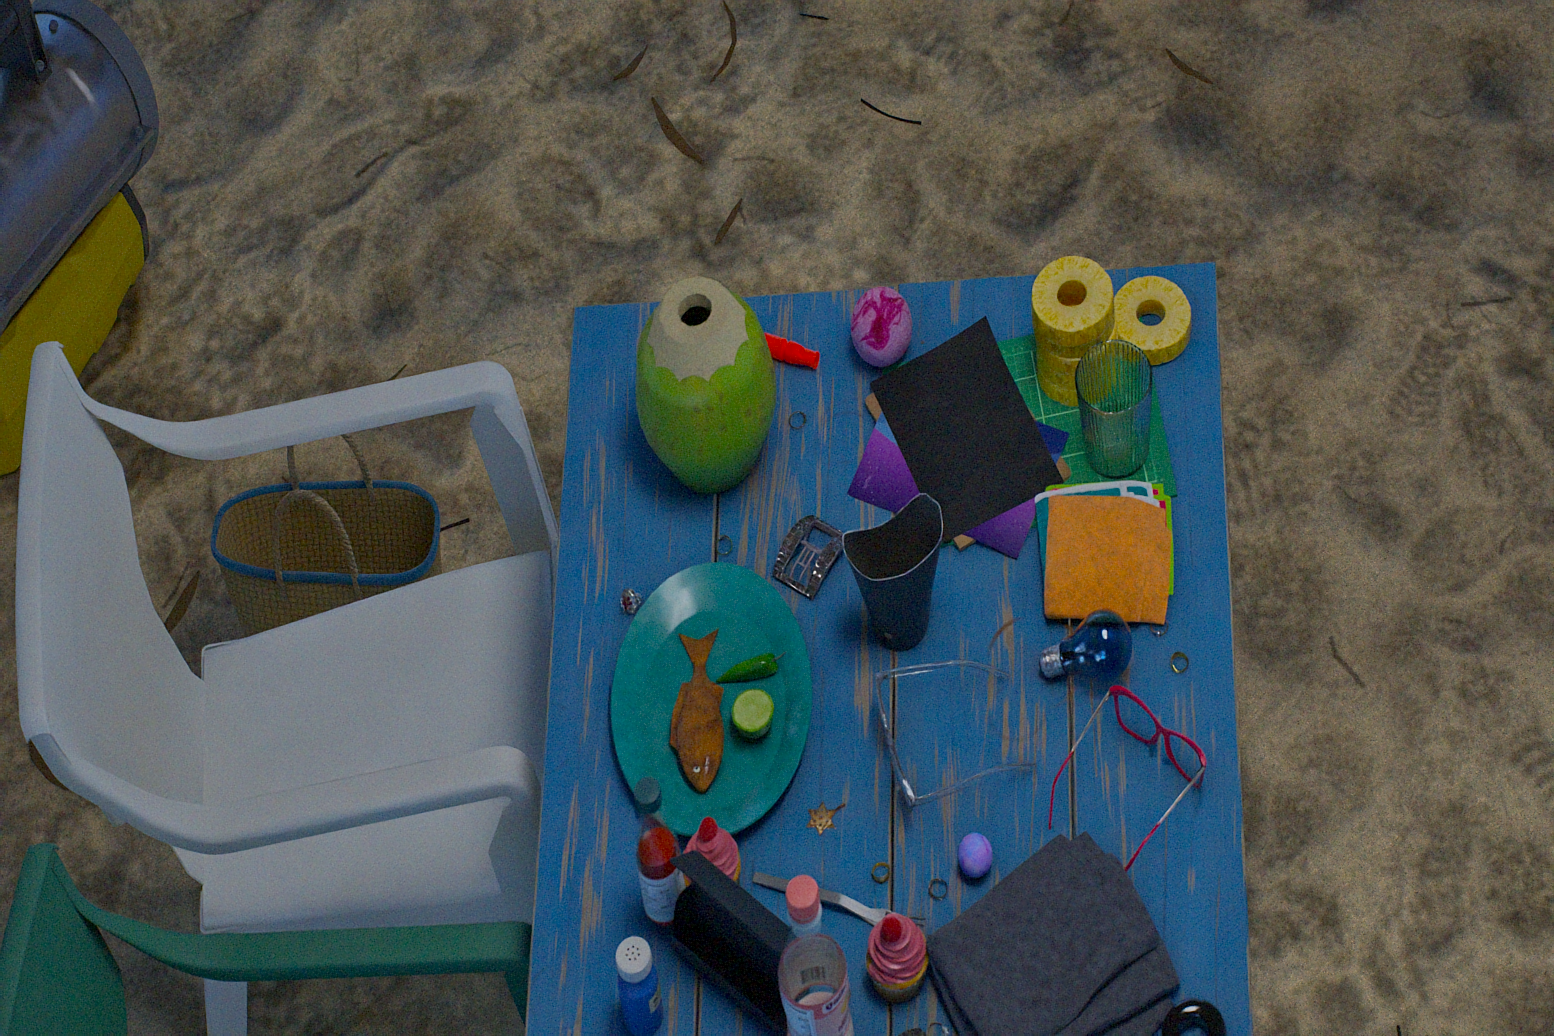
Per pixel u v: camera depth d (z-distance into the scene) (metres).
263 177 5.789
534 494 4.817
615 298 5.578
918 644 4.213
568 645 4.267
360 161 5.779
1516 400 5.291
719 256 5.598
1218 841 4.034
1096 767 4.101
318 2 5.971
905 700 4.175
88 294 5.541
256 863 4.595
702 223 5.634
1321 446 5.286
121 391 5.592
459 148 5.769
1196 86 5.667
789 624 4.226
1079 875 3.992
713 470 4.291
